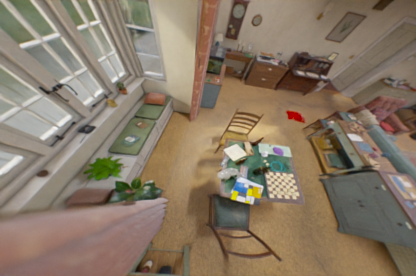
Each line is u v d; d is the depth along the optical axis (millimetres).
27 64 847
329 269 1556
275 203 1925
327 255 1637
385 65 3492
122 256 512
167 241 1485
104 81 1490
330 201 2075
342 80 4528
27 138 974
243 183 1311
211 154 2261
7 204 905
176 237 1518
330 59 3290
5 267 131
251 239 1617
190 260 1420
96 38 1313
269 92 3822
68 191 1284
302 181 2215
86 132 1281
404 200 1373
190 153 2210
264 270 1462
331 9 2476
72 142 1242
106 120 1476
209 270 1396
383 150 1953
